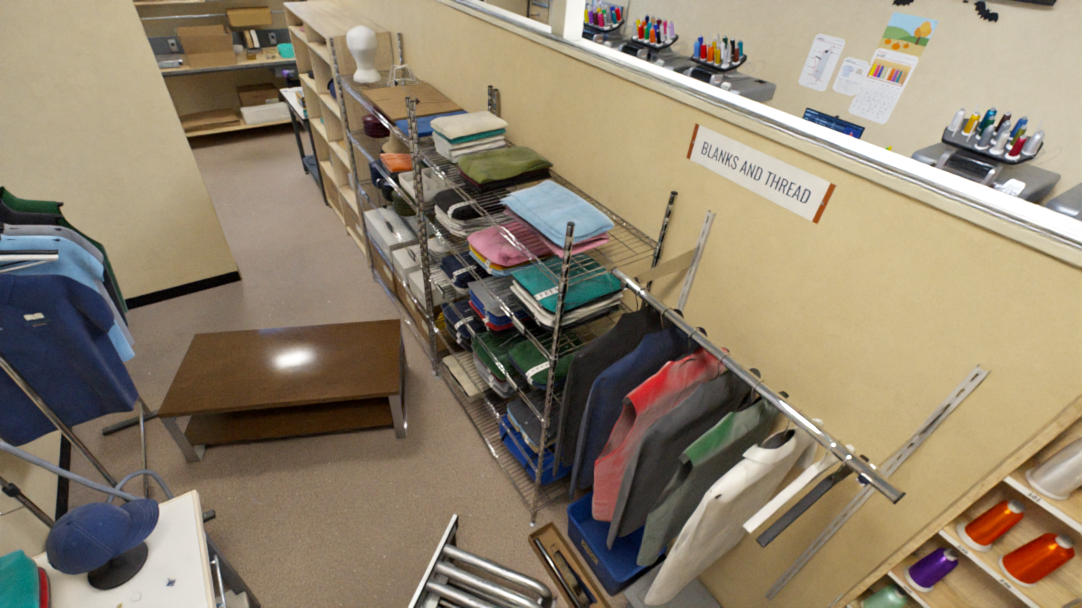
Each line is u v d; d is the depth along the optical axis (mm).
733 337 1646
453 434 3042
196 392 2641
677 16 5589
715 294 1654
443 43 2736
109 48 2878
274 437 2964
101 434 2923
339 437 2986
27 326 1754
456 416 3146
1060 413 949
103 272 2234
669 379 1390
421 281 3133
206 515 2557
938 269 1093
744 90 4491
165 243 3625
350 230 4561
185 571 1545
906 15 3872
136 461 2802
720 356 1277
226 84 6289
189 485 2708
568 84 1953
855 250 1229
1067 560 993
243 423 2838
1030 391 1023
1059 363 971
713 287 1651
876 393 1297
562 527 2630
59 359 1873
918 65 3907
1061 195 3078
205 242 3770
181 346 3491
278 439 2955
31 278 1693
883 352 1249
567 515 2682
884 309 1215
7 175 2954
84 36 2795
